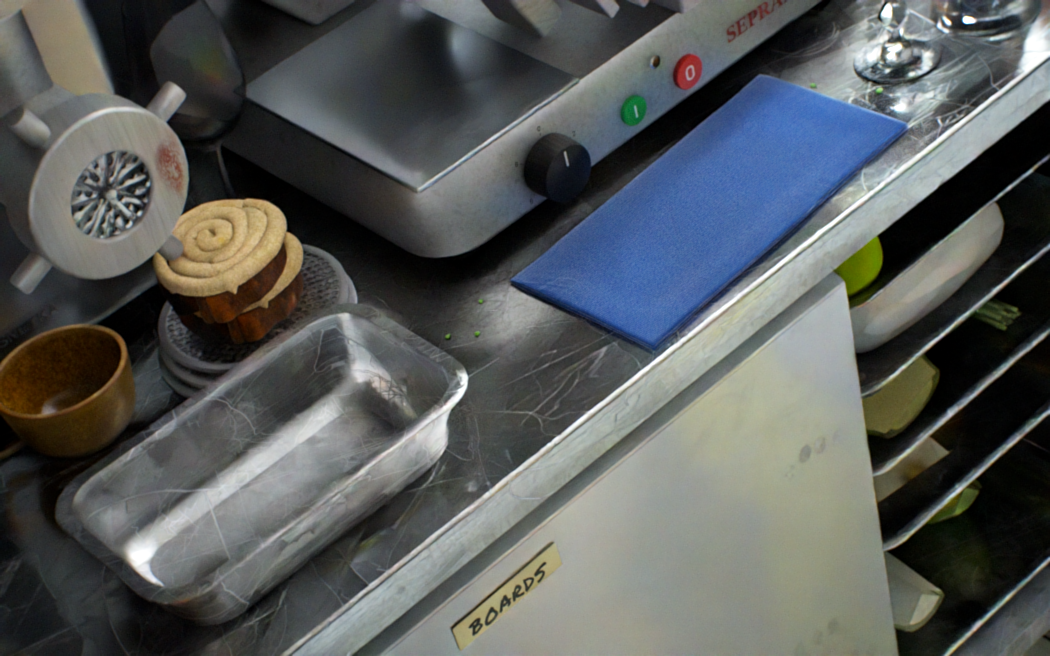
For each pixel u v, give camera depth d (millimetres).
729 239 1572
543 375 1505
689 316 1518
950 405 1917
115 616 1409
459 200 1567
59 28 1493
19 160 1329
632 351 1505
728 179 1628
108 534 1431
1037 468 2235
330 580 1394
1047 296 2036
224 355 1557
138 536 1449
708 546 1671
